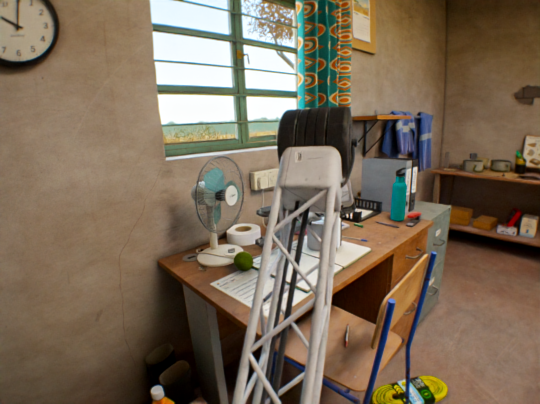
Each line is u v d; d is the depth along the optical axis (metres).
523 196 2.778
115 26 0.953
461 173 2.677
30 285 0.909
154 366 1.155
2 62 0.728
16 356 0.894
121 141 1.043
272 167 1.570
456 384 1.358
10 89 0.785
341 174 0.489
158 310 1.256
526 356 1.453
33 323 0.927
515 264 2.489
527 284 2.154
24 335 0.910
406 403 1.188
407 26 2.340
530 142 2.586
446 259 2.694
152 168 1.139
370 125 2.166
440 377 1.415
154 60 1.071
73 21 0.862
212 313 1.073
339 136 0.464
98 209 1.029
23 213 0.869
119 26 0.961
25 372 0.918
